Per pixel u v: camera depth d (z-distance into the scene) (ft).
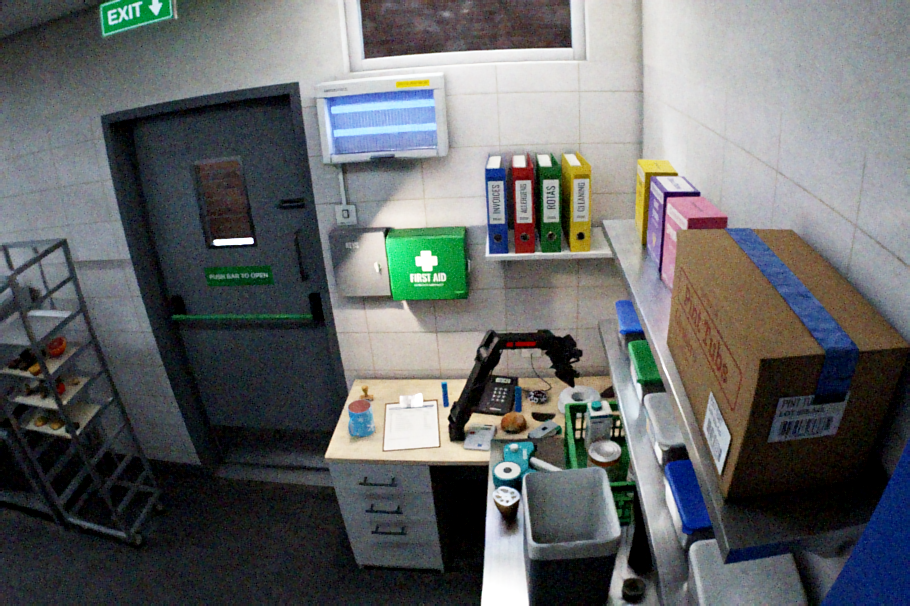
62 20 6.632
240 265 8.683
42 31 6.699
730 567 2.641
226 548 8.559
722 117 4.121
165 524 8.960
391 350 8.575
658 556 3.111
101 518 8.911
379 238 7.599
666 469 3.411
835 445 2.015
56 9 5.804
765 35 3.125
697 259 2.668
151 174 8.123
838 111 2.397
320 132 6.893
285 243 8.472
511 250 6.986
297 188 8.093
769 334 2.004
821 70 2.503
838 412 1.939
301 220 8.299
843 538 1.912
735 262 2.605
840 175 2.458
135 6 5.593
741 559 1.959
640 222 4.823
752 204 3.677
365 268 7.797
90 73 6.990
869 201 2.203
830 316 2.059
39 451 7.727
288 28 6.688
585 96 6.842
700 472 2.398
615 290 7.919
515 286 7.996
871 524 1.438
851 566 1.508
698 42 4.462
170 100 7.146
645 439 4.111
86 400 8.178
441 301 8.171
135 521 8.950
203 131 7.798
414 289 7.697
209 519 9.161
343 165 7.426
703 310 2.578
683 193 3.988
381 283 7.877
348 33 6.963
